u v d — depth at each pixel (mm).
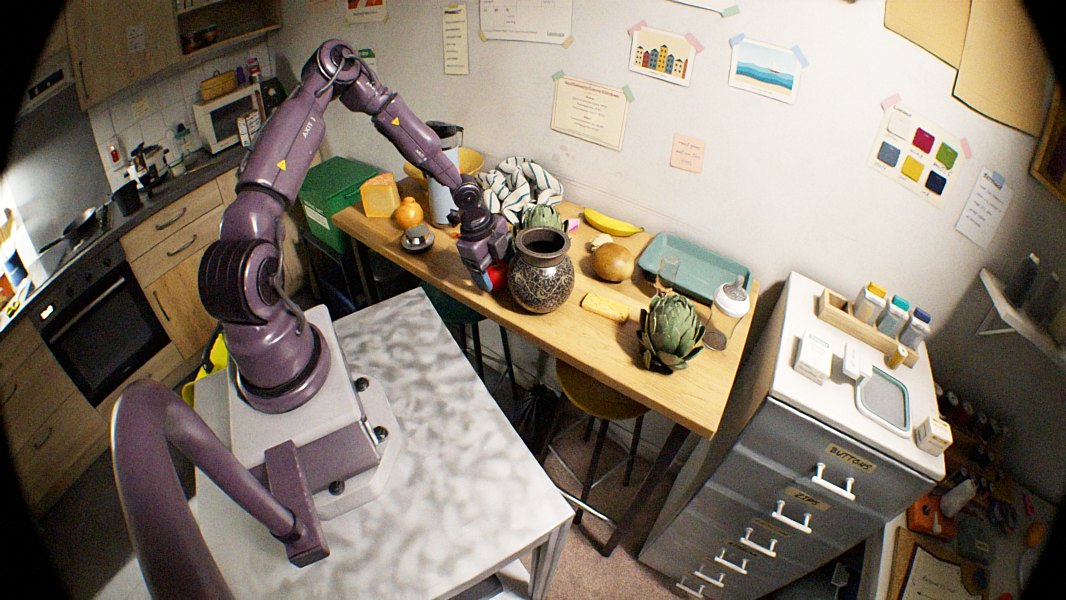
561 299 720
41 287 668
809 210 730
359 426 416
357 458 442
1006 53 272
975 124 395
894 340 591
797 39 569
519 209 1007
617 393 950
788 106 652
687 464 1265
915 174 535
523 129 1072
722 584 891
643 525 1287
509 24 909
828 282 773
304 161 386
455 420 600
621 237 985
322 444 394
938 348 633
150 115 1236
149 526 60
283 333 359
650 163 912
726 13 623
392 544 444
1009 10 221
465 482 525
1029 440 465
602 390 955
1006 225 416
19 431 549
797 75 606
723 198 846
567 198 1111
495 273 766
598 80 872
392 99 511
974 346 558
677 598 1076
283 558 396
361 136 1544
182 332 1434
